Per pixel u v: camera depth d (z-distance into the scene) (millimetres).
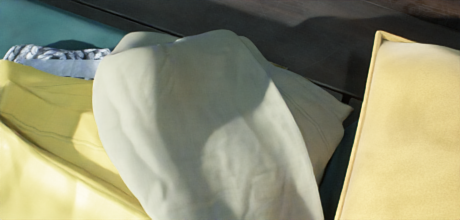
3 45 451
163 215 317
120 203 333
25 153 344
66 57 425
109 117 349
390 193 301
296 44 565
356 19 588
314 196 358
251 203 340
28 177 342
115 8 590
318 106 414
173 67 361
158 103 347
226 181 343
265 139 369
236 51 426
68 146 361
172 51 367
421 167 301
